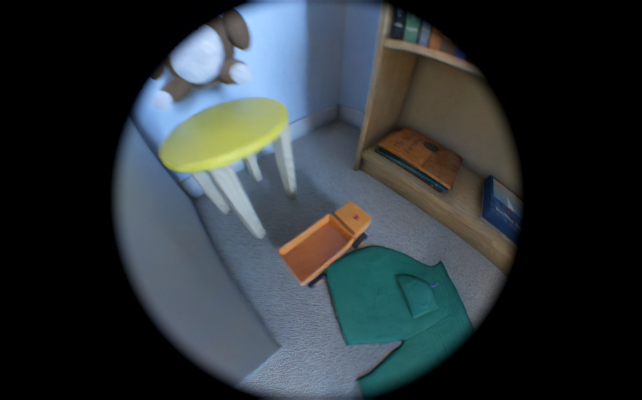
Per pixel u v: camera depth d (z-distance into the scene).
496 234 0.330
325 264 0.303
